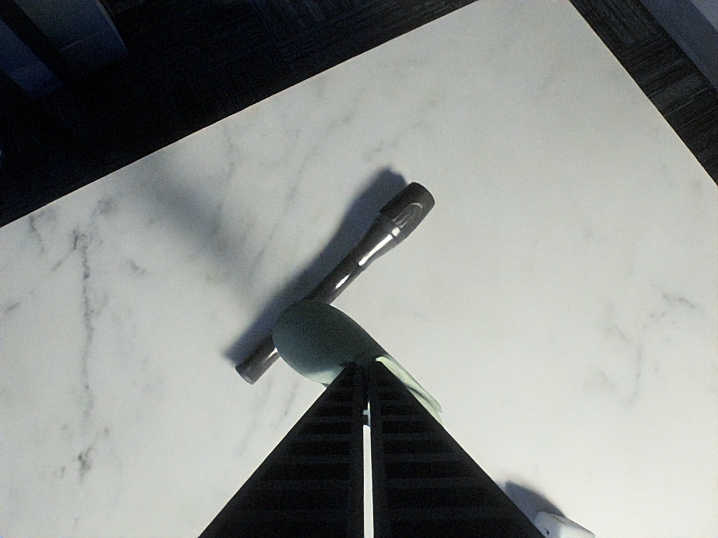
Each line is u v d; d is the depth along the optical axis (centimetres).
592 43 44.9
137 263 39.1
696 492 35.0
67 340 37.5
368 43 127.9
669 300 38.6
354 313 38.2
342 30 128.9
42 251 39.3
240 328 37.8
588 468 35.4
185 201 40.5
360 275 39.0
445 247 39.6
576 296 38.7
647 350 37.6
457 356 37.4
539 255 39.5
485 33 45.0
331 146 41.9
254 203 40.5
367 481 35.1
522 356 37.4
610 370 37.2
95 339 37.5
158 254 39.3
